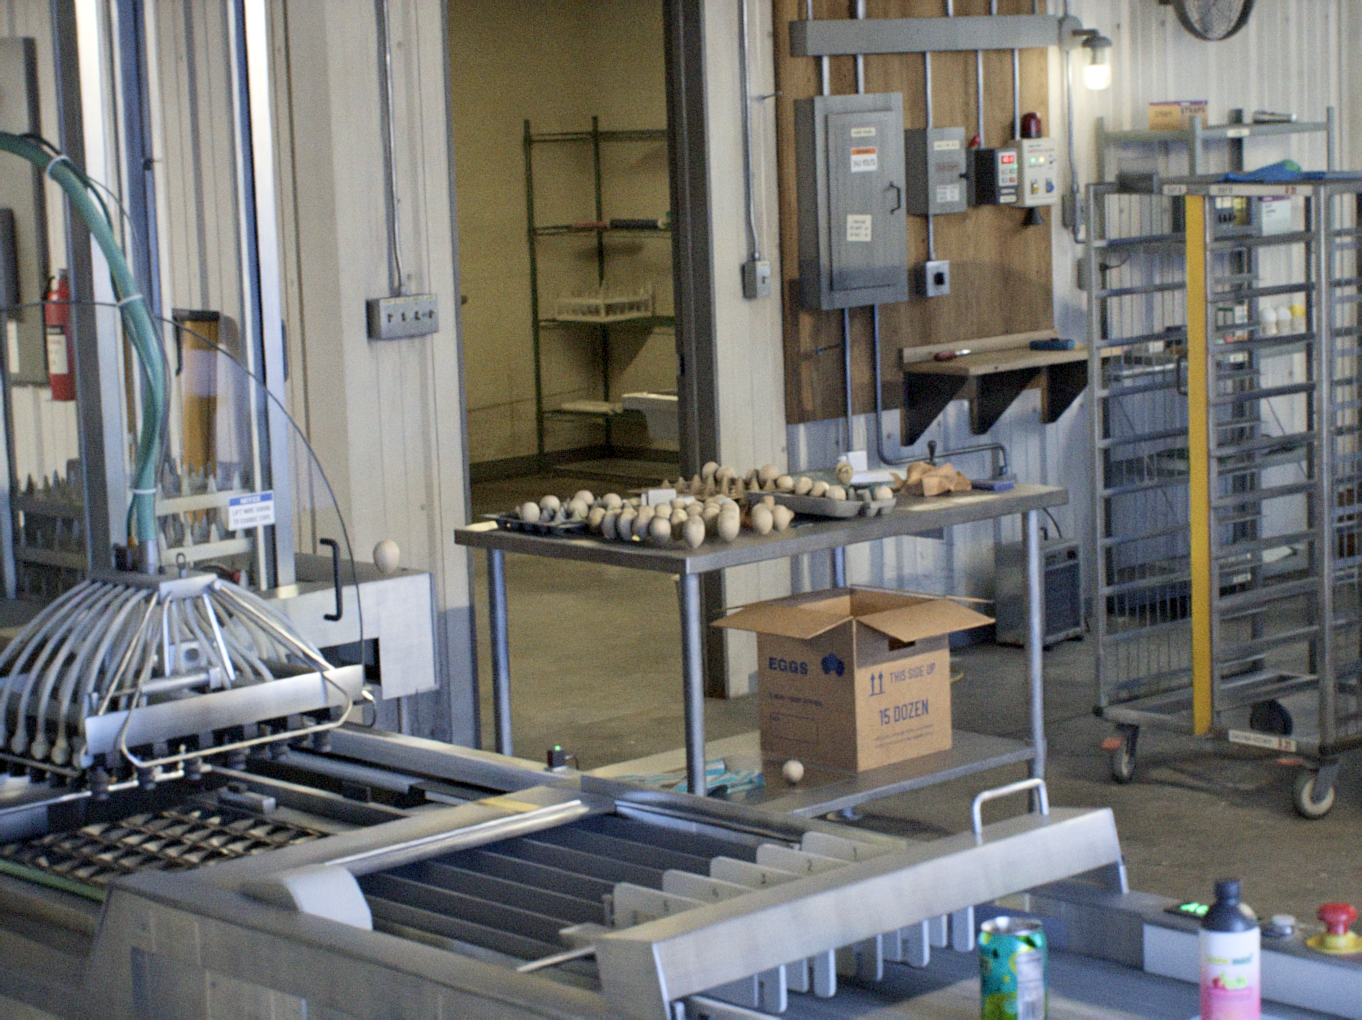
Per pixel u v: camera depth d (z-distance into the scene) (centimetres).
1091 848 340.6
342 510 830.3
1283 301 1102.6
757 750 733.5
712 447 917.2
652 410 952.2
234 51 500.2
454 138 1410.1
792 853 351.0
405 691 519.3
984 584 1005.2
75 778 415.0
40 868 428.4
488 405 1435.0
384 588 514.7
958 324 982.5
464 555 854.8
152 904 355.5
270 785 462.8
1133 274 1042.5
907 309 966.0
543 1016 306.6
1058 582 990.2
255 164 502.5
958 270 980.6
